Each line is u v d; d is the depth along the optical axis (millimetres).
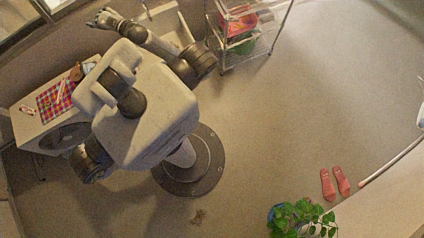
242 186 2009
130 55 572
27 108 1439
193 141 1927
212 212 1968
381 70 2220
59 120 1443
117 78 552
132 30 928
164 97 752
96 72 547
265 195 1998
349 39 2270
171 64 816
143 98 728
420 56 2272
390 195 1480
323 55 2228
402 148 2080
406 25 2341
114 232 1918
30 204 1929
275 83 2168
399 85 2197
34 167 1995
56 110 1450
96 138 769
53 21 1240
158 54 1045
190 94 759
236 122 2101
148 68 770
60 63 1545
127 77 561
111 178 2000
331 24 2294
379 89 2182
